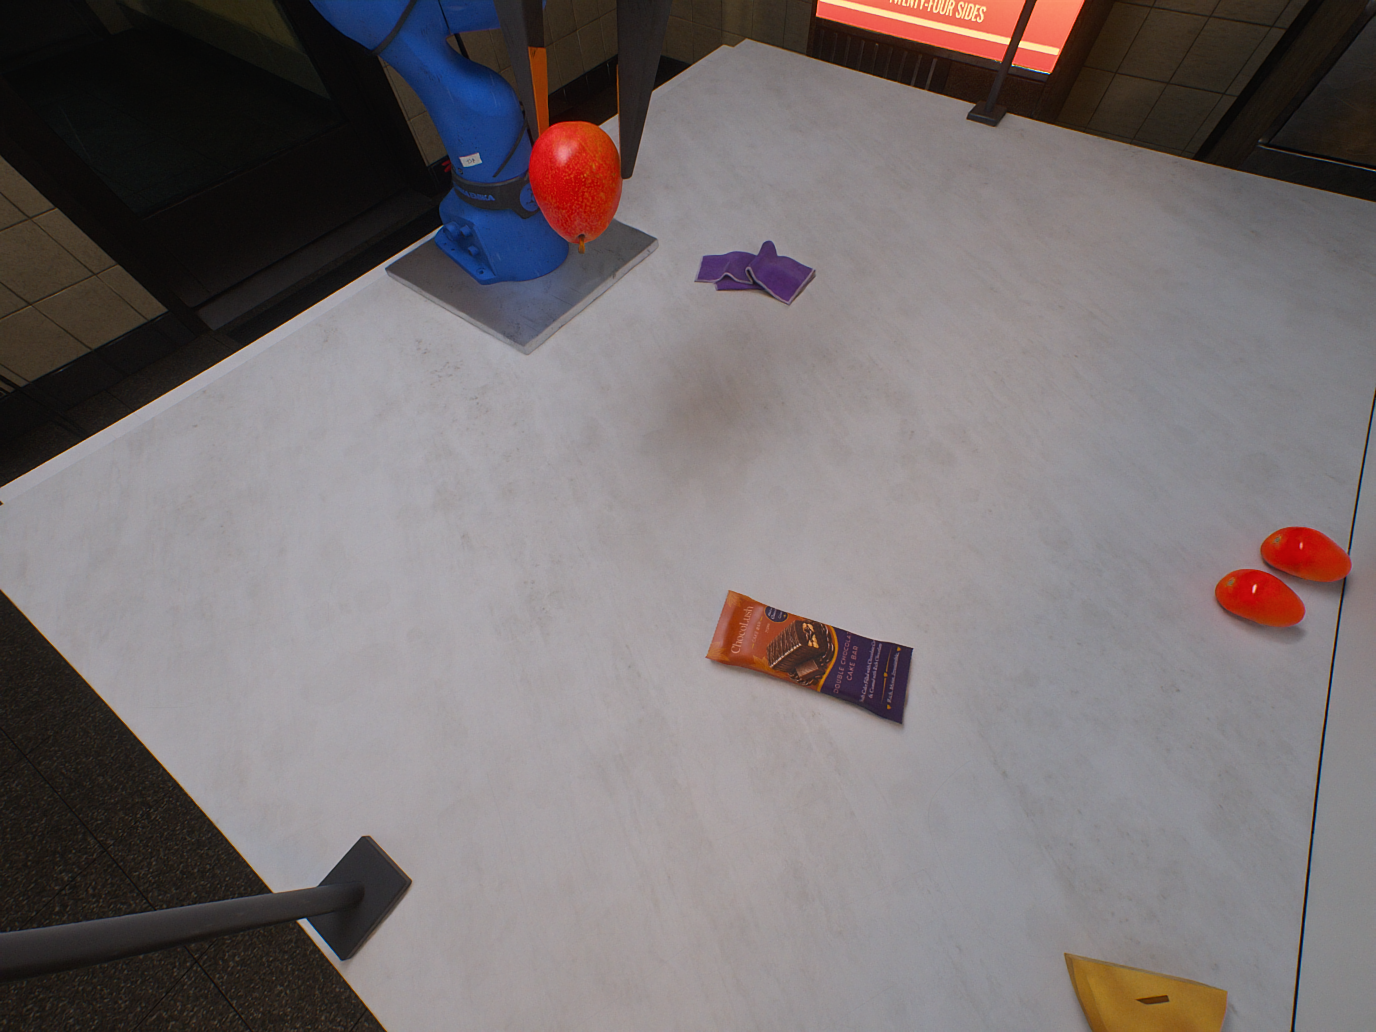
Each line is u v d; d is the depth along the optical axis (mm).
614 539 646
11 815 1142
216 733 541
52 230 1494
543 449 713
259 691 560
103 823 1131
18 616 1351
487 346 809
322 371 785
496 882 477
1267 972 450
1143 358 790
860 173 1039
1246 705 550
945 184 1018
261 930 1038
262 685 563
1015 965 449
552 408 748
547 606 604
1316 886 471
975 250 918
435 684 562
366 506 670
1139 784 514
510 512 665
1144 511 661
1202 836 494
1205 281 872
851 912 465
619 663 572
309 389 767
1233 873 481
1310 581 616
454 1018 434
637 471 694
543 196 421
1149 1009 412
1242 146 1422
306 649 581
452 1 598
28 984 1011
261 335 1832
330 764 525
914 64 1657
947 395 756
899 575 621
